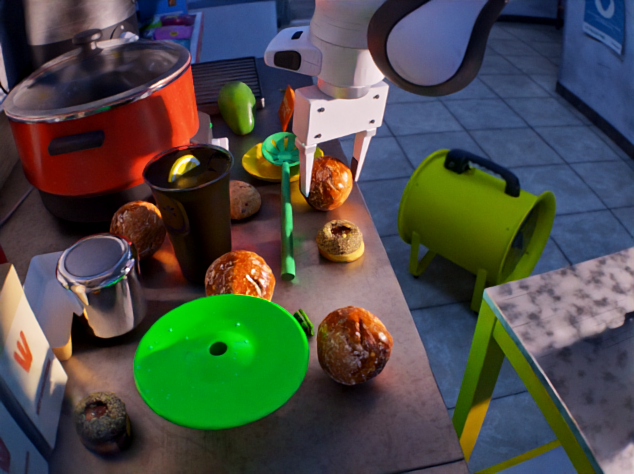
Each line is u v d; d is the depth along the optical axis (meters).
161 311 0.591
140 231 0.617
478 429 0.881
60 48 0.860
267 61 0.570
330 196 0.692
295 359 0.446
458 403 0.867
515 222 1.523
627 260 0.744
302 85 1.080
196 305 0.500
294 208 0.736
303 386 0.506
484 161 1.606
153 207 0.640
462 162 1.658
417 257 1.812
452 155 1.672
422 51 0.411
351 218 0.713
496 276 1.590
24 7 0.826
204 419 0.399
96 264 0.508
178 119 0.682
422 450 0.445
